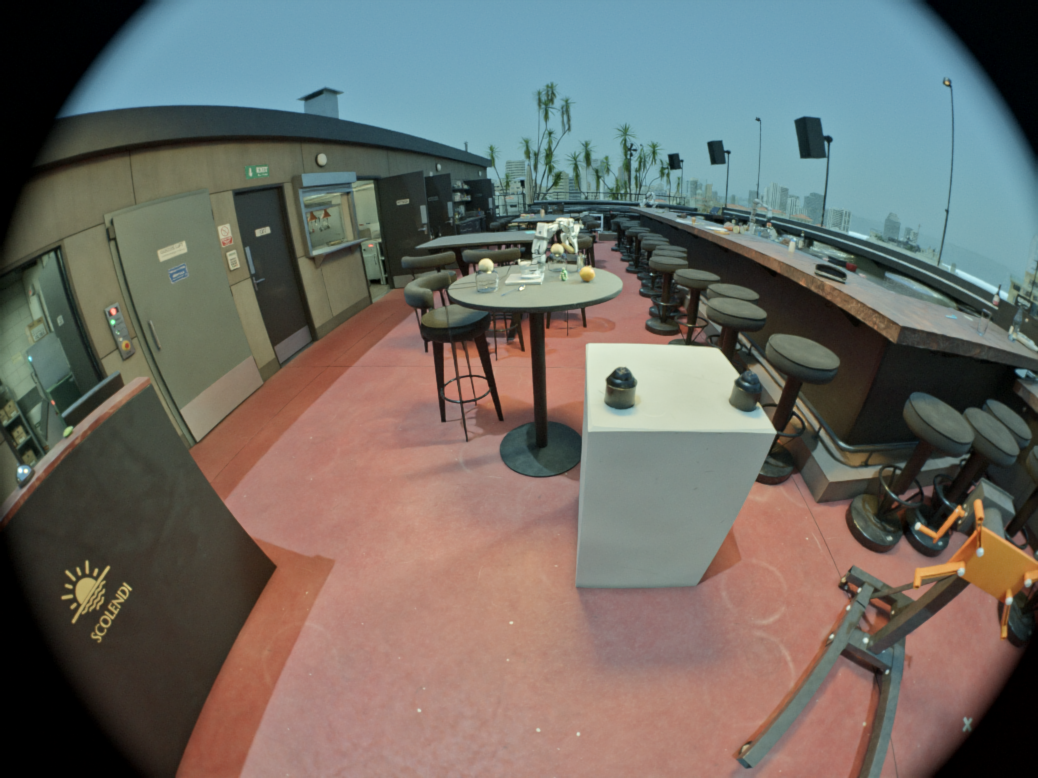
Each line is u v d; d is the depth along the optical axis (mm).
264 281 3014
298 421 2443
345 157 3878
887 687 548
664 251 3698
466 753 751
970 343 860
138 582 583
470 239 3214
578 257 1675
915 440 1506
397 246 5443
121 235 1203
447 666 1039
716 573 1308
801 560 1264
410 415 2472
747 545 1403
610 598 1277
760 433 824
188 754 407
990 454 681
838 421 1663
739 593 1202
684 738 742
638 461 916
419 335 3809
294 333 3600
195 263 1997
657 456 900
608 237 9777
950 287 1767
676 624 1138
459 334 1828
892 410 1426
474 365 3100
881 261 2774
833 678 752
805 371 1328
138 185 1233
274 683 846
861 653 719
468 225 7947
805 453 1702
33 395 1494
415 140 5454
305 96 4245
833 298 1403
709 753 671
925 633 697
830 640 820
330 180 3503
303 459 2056
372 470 1980
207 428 2282
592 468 947
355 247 4439
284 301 3373
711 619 1128
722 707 809
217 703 673
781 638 978
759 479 1720
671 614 1179
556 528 1612
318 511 1682
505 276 1580
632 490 979
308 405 2644
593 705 901
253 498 1722
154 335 1687
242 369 2712
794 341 1512
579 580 1300
